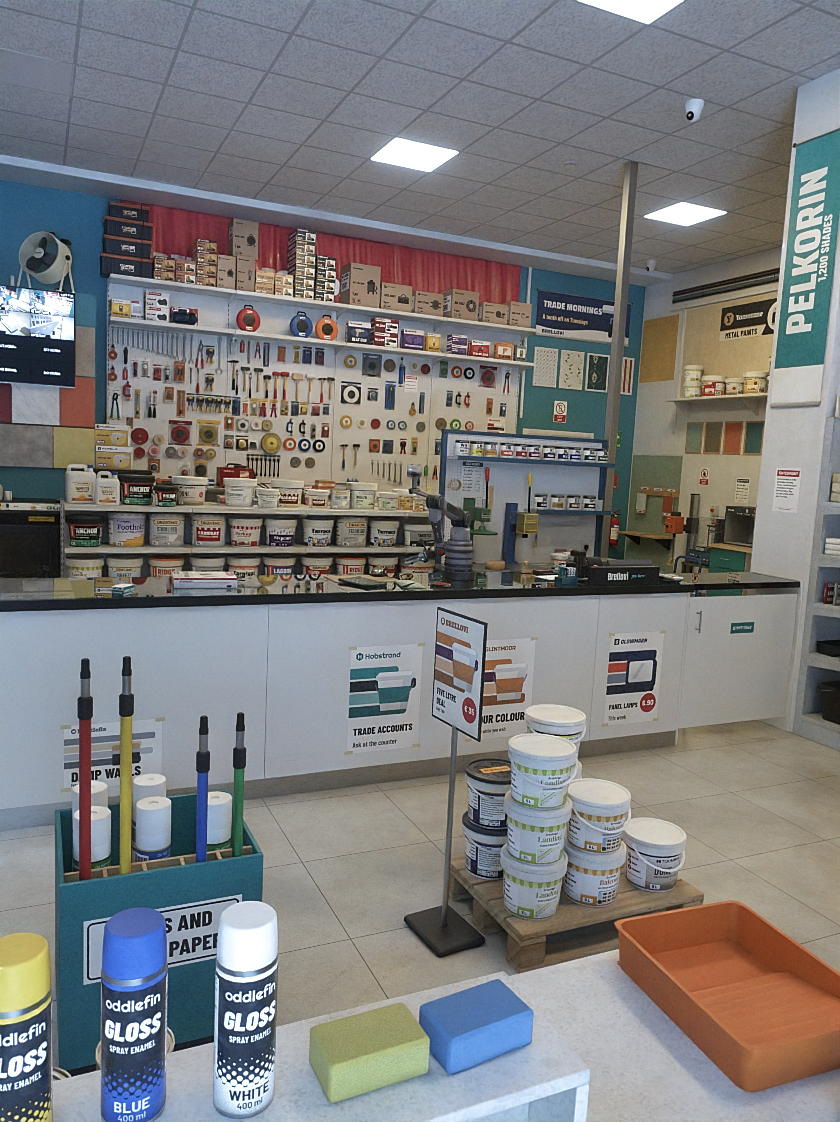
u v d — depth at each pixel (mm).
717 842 3909
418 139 6831
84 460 7805
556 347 11100
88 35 5362
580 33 5028
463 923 3063
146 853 2418
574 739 3219
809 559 5509
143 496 7066
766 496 5830
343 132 6763
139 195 8500
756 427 9801
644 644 5045
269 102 6253
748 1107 1242
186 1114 873
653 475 11444
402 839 3777
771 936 1592
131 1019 832
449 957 2900
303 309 9537
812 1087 1290
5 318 7307
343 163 7486
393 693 4379
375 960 2862
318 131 6769
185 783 3979
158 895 2290
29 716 3651
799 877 3608
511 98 5975
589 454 7142
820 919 3273
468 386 10535
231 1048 861
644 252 10034
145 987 834
